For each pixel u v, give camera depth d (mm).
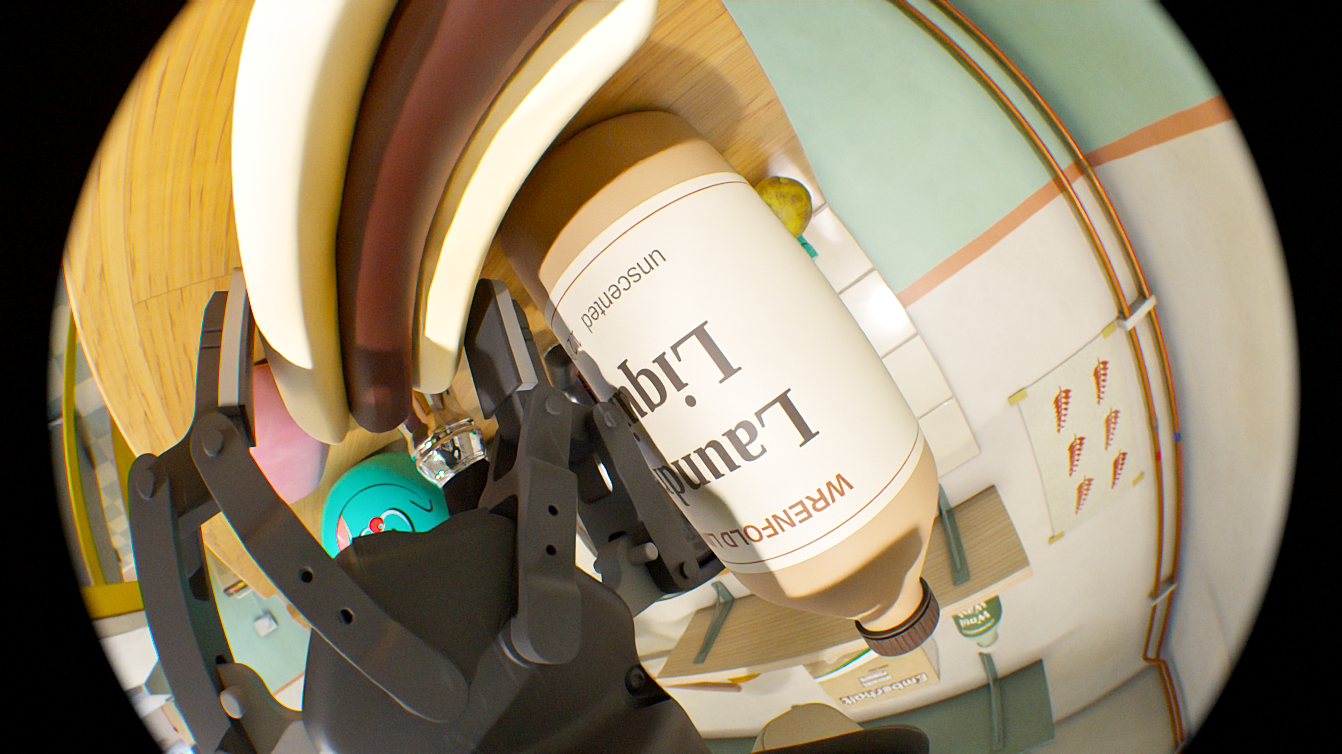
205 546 880
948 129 375
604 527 116
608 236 113
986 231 399
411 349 94
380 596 52
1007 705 443
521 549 75
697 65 113
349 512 187
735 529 124
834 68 409
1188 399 230
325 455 121
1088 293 343
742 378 111
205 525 100
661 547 107
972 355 455
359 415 94
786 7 393
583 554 853
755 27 425
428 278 83
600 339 124
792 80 440
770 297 113
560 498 86
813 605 125
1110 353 340
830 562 113
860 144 437
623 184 112
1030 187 346
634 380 123
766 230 120
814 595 120
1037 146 303
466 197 67
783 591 125
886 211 453
